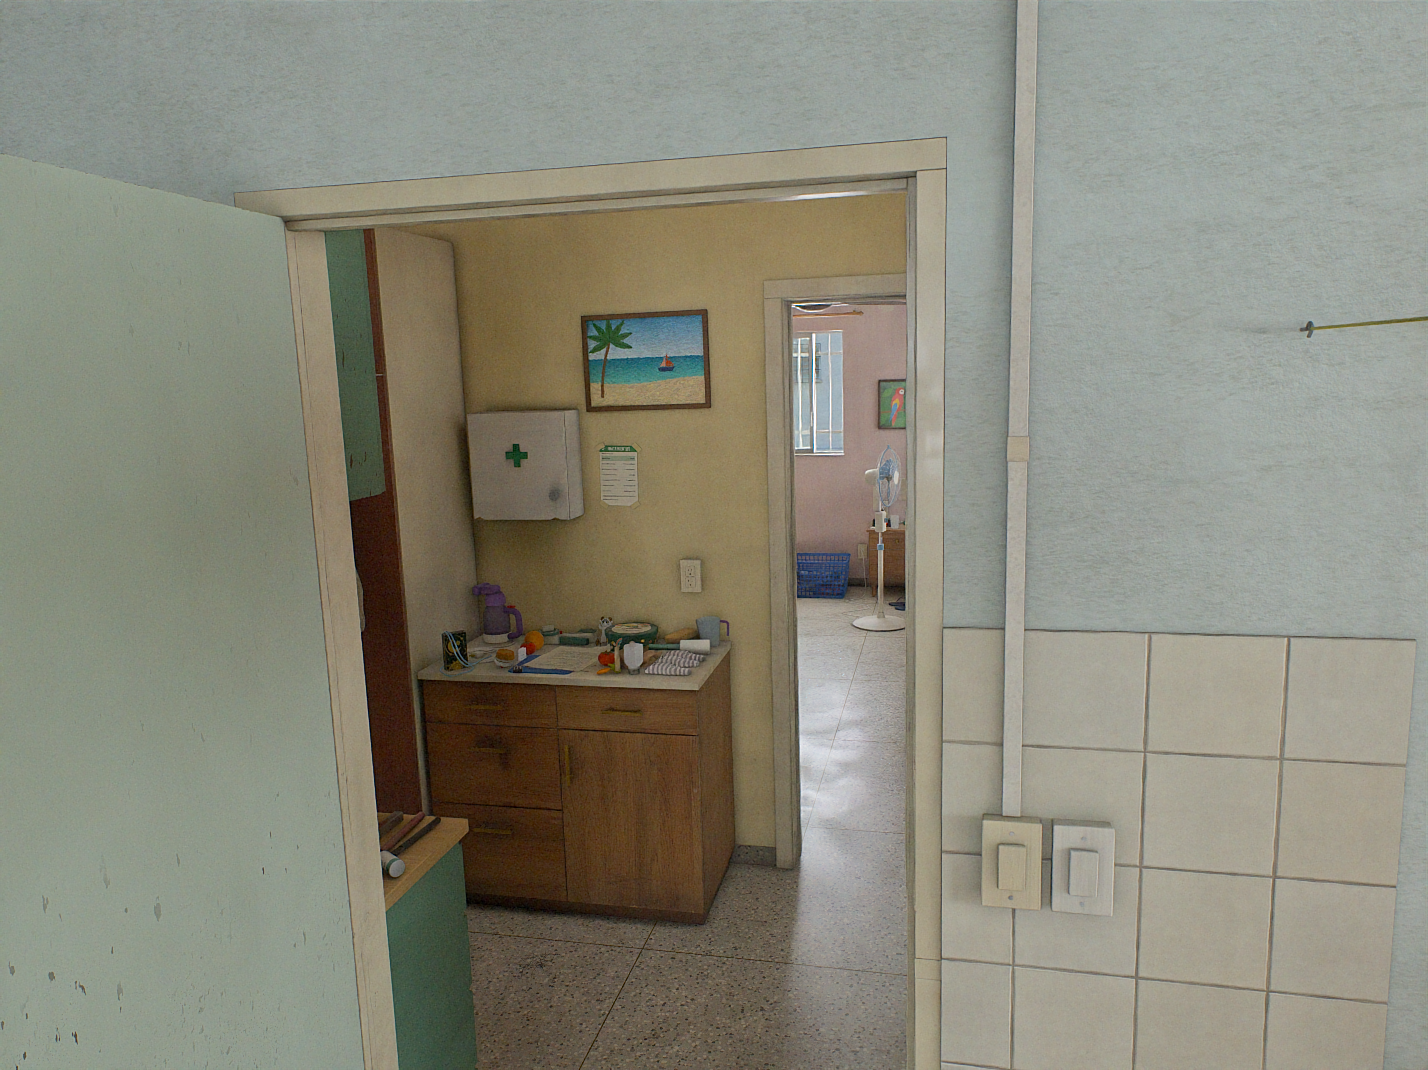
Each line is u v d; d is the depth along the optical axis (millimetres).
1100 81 1160
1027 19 1156
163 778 1182
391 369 3315
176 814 1203
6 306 979
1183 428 1201
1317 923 1259
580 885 3477
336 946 1536
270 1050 1381
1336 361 1155
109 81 1434
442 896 2159
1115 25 1148
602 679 3319
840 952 3277
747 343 3546
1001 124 1190
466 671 3438
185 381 1216
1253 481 1194
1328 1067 1285
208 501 1255
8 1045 984
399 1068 1997
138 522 1143
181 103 1415
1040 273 1208
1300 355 1162
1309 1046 1286
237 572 1309
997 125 1191
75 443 1058
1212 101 1139
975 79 1188
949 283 1232
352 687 1648
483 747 3471
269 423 1373
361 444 1848
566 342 3690
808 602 8117
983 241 1216
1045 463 1242
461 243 3715
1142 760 1272
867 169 1231
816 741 5113
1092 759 1286
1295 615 1209
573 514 3679
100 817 1092
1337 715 1213
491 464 3663
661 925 3468
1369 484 1168
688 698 3275
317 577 1483
